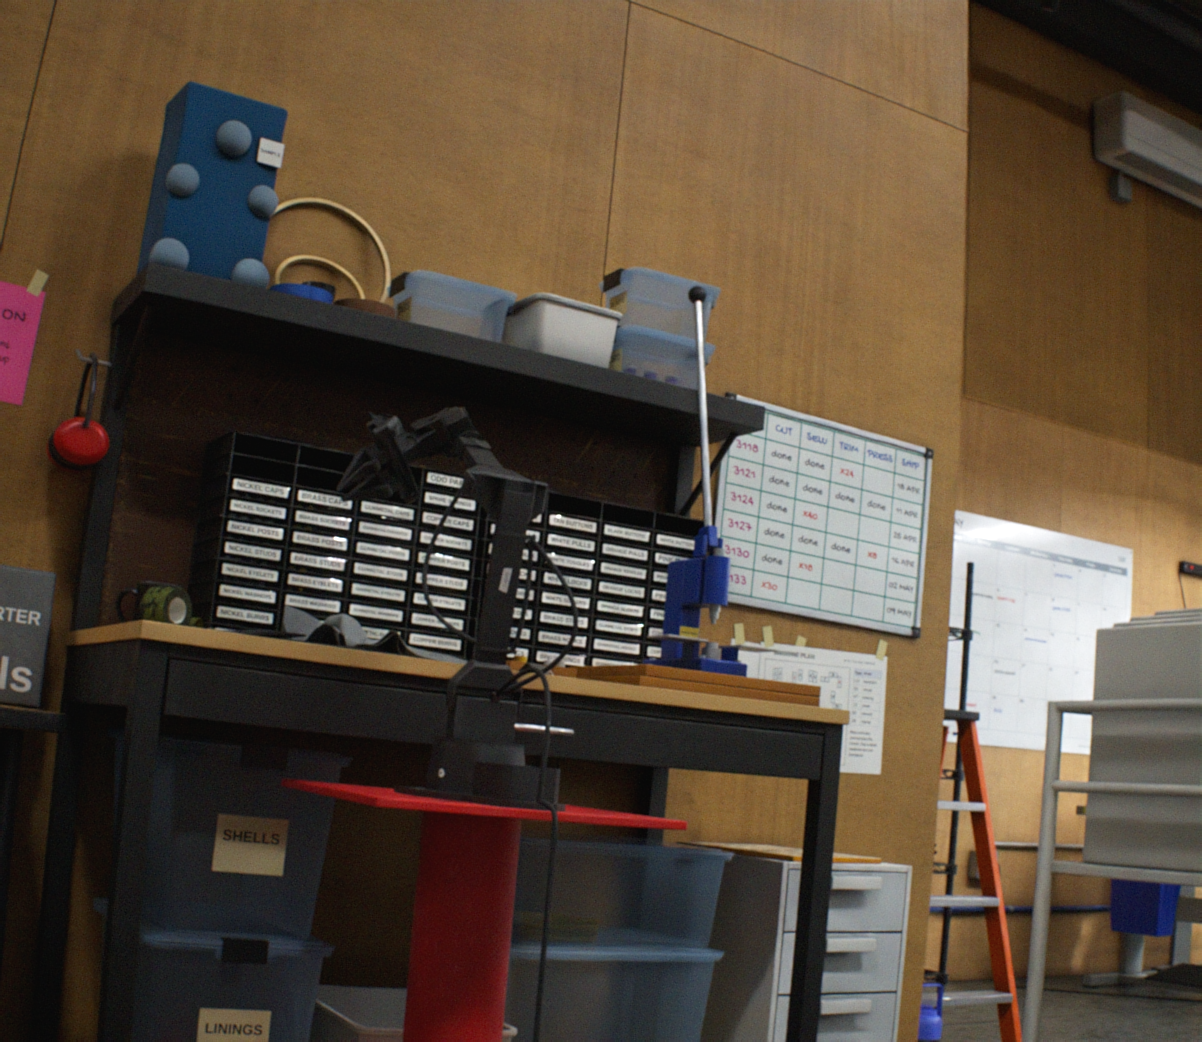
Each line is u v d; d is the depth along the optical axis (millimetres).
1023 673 6325
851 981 2795
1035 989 1507
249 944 2116
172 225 2495
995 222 6560
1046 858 1532
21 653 2378
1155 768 1457
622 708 2384
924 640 3506
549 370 2754
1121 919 5605
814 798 2575
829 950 2745
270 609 2541
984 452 6356
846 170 3549
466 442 2278
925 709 3486
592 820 1898
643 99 3273
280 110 2632
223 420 2699
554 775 1909
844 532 3408
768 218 3410
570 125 3169
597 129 3202
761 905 2778
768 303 3381
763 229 3399
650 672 2441
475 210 3031
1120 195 6953
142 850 1978
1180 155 6997
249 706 2081
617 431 3109
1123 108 6827
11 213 2553
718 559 2631
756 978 2749
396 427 2419
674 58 3329
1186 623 1457
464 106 3044
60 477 2555
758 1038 2709
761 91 3446
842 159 3547
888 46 3675
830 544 3384
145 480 2613
